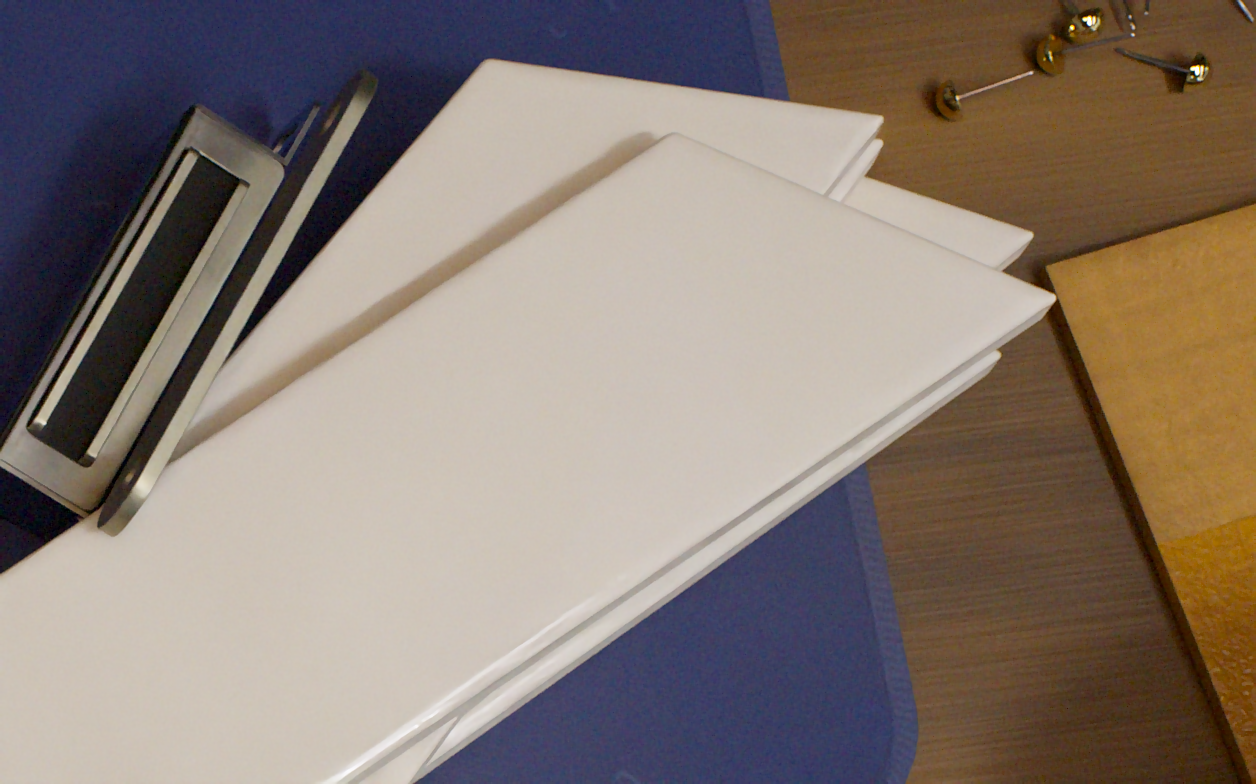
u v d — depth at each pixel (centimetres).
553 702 46.5
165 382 45.1
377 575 42.3
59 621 42.2
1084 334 47.7
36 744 41.8
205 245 45.1
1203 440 47.3
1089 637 47.1
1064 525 47.5
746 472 42.6
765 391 42.9
